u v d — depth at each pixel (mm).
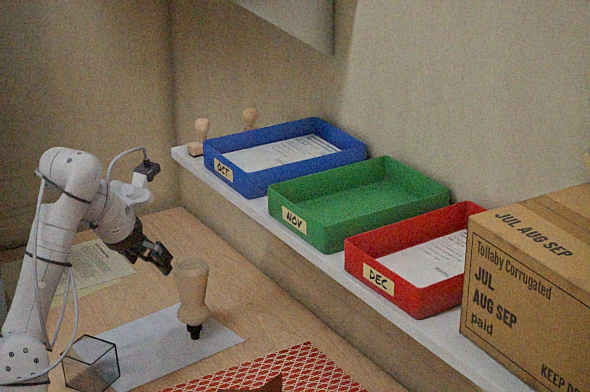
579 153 1328
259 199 1676
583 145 1318
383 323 1874
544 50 1342
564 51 1308
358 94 1774
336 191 1681
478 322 1242
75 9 2279
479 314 1237
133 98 2442
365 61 1731
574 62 1296
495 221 1203
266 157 1787
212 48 2244
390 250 1486
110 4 2321
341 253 1496
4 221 2371
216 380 1879
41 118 2331
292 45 1934
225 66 2208
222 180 1745
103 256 2344
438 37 1540
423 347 1773
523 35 1371
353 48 1754
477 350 1248
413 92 1631
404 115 1667
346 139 1812
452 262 1447
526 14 1355
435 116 1594
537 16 1337
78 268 2291
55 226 1538
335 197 1671
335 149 1817
